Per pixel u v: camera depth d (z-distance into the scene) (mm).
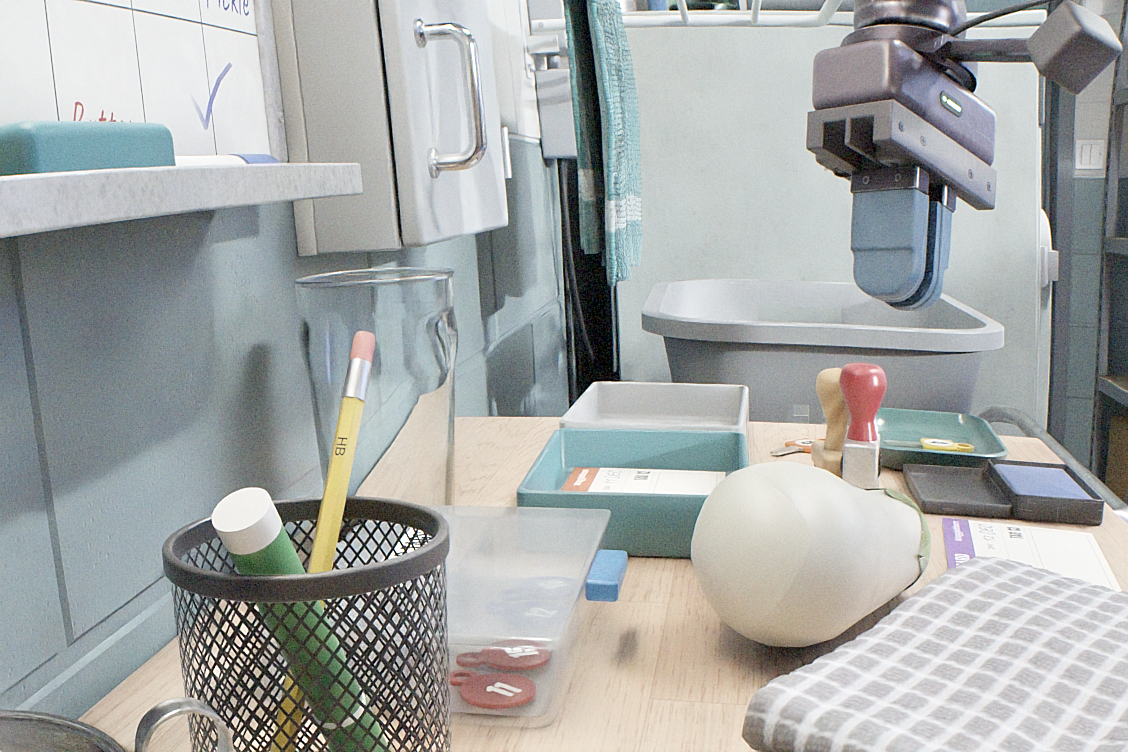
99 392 499
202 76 534
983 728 255
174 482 567
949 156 442
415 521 357
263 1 584
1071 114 2711
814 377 967
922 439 754
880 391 612
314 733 321
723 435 701
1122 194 2727
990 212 1375
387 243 670
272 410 672
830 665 303
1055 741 246
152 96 492
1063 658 272
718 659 466
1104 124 2683
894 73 421
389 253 867
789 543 415
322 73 646
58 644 486
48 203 313
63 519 480
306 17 636
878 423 814
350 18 626
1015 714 258
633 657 478
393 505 364
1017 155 1326
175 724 469
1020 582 322
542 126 1489
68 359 475
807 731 281
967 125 444
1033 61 371
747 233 1554
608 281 1030
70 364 477
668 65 1508
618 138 1052
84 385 488
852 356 942
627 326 1684
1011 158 1332
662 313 1044
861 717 274
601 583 459
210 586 316
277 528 307
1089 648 272
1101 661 264
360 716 320
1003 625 296
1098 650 270
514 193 1321
